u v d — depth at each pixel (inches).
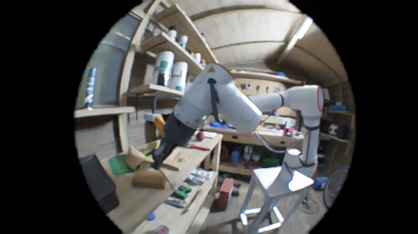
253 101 13.97
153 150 7.34
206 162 65.26
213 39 42.20
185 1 15.54
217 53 57.27
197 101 7.87
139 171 10.37
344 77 23.16
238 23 30.24
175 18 16.14
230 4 19.01
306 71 55.26
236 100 8.56
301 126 66.56
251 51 55.65
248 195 29.03
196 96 7.82
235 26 32.45
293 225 20.36
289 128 46.52
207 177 34.77
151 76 23.03
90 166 5.39
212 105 8.11
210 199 40.97
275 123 73.03
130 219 4.09
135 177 8.98
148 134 25.26
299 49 36.85
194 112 8.02
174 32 18.13
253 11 20.59
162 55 17.85
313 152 14.18
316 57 32.77
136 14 8.41
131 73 16.57
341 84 29.15
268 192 18.47
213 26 32.09
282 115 70.67
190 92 7.98
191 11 21.25
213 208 38.73
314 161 14.37
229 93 8.30
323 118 45.82
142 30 12.91
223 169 63.72
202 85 7.76
